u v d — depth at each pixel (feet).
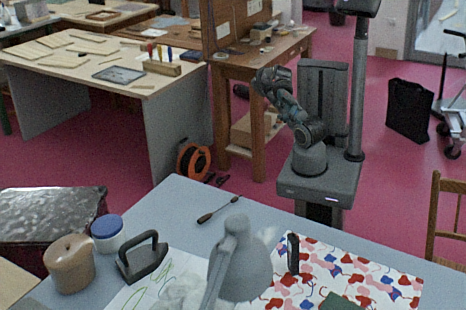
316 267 4.186
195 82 10.224
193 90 10.202
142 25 12.839
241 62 8.920
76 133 11.883
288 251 4.081
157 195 5.214
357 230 8.368
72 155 10.888
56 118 12.275
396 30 16.391
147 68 9.484
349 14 4.849
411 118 11.154
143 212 4.940
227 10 9.641
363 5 4.694
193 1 20.459
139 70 9.441
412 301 3.828
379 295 3.888
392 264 4.211
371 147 11.053
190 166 9.267
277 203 9.119
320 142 5.373
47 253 3.930
